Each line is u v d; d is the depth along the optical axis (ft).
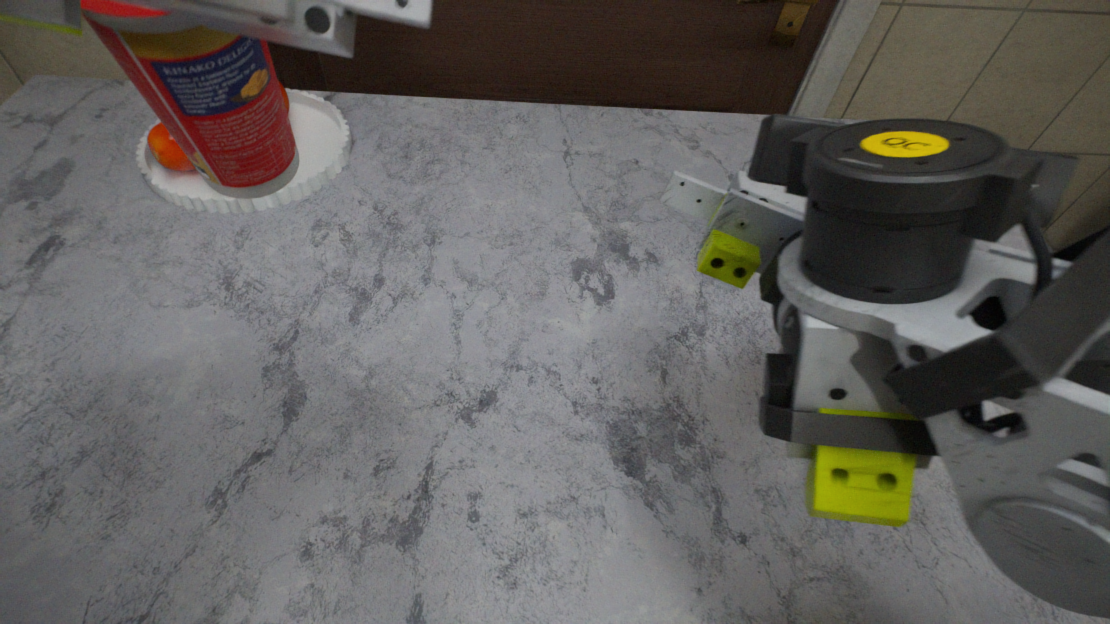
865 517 0.786
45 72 2.971
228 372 1.617
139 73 0.711
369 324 1.758
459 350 1.716
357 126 2.430
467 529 1.378
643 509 1.438
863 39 2.977
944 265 0.639
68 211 1.990
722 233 1.086
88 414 1.509
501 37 2.909
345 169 2.238
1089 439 0.519
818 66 3.050
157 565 1.286
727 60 3.046
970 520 0.657
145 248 1.901
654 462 1.522
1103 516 0.540
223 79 0.740
